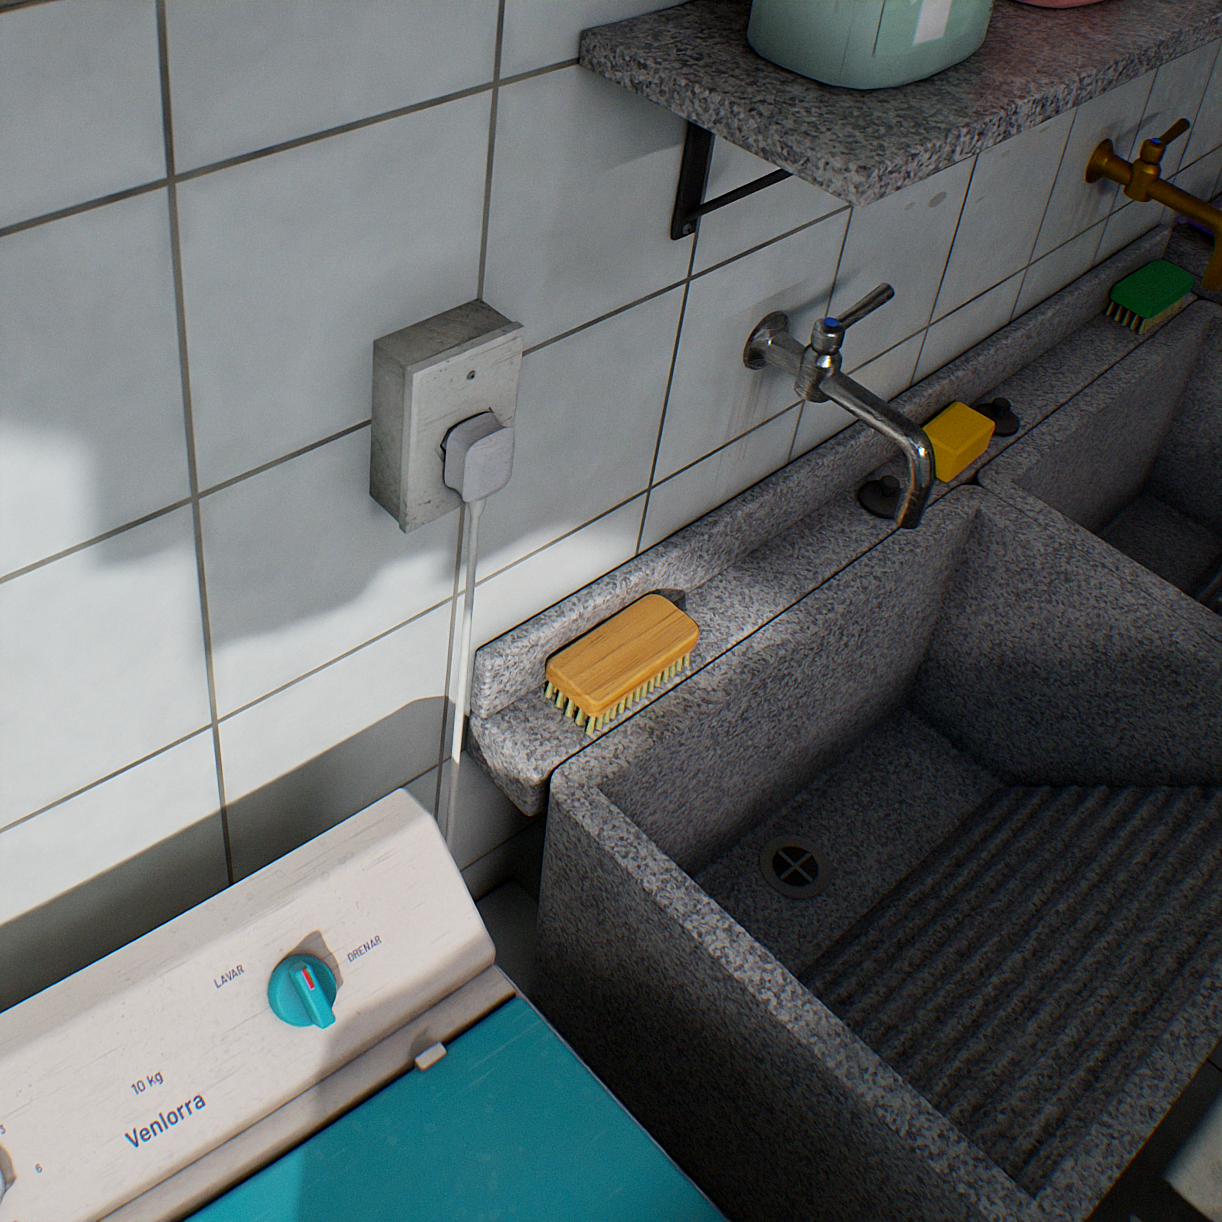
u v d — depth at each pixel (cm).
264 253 66.4
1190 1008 77.4
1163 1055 74.7
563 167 77.8
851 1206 78.7
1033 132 119.1
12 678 69.1
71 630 70.2
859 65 66.1
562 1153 68.2
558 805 93.8
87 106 56.1
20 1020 67.3
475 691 98.8
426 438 74.7
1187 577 152.6
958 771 128.7
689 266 91.3
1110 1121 71.2
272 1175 66.7
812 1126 79.5
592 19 73.3
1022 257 131.5
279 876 76.3
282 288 68.2
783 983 80.8
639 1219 64.8
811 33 66.6
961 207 115.9
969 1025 90.2
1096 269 147.1
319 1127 70.2
